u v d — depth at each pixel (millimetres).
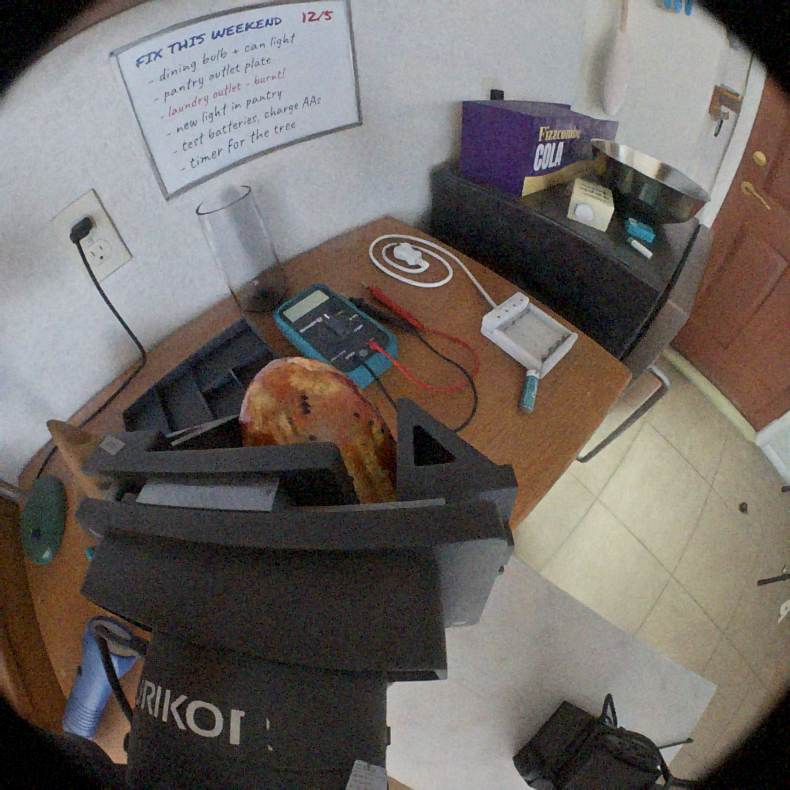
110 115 165
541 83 489
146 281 339
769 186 428
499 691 240
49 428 222
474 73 399
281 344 375
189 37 150
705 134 452
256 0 154
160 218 299
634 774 64
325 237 502
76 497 265
